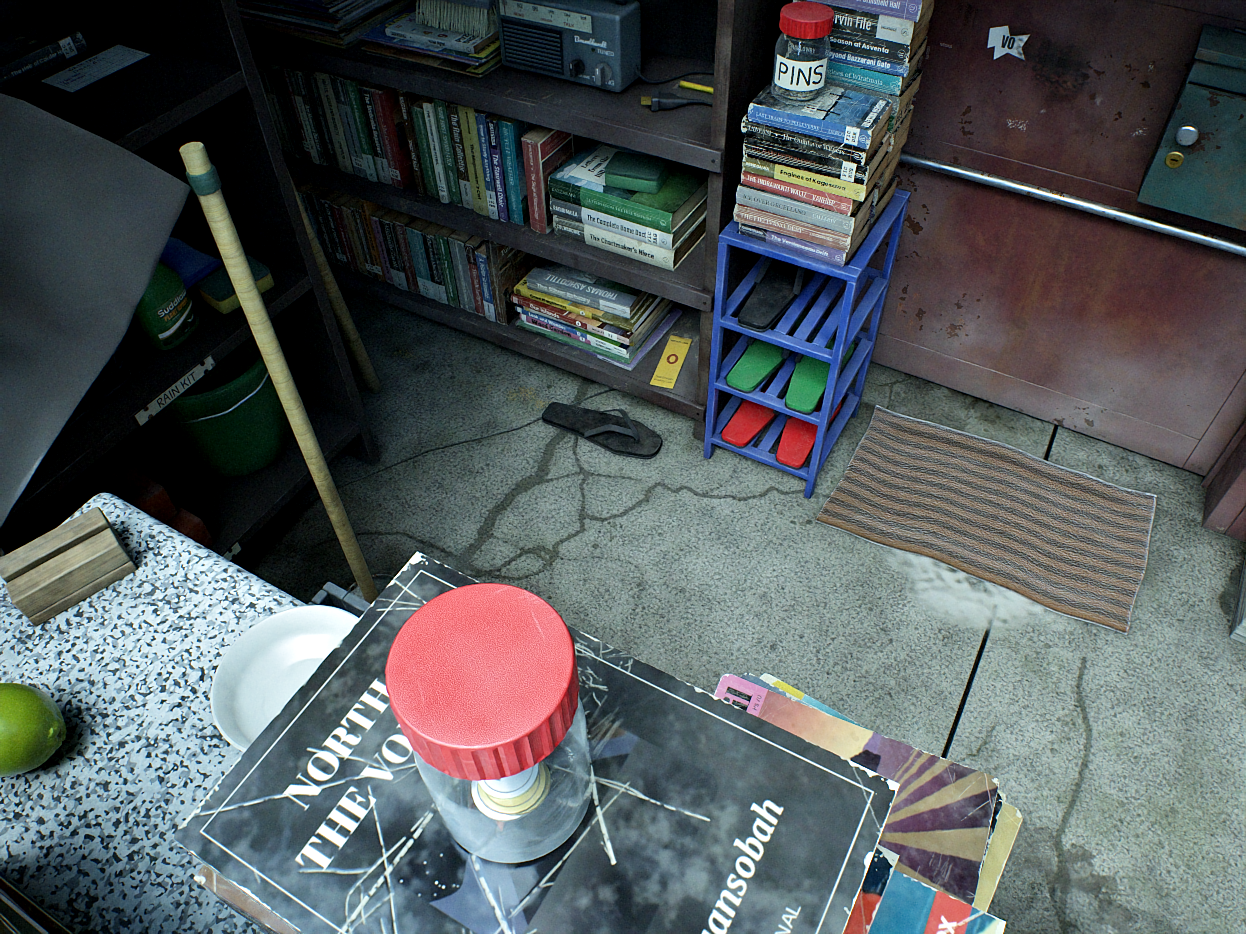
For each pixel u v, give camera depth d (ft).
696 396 5.477
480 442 5.771
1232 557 5.039
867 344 5.338
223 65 3.773
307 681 1.195
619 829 1.057
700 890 1.008
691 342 5.880
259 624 1.942
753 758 1.112
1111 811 4.095
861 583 4.989
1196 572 4.977
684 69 4.785
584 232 5.111
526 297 5.807
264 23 5.290
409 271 6.157
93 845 1.720
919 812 2.629
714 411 5.330
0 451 3.764
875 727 4.417
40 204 2.265
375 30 5.028
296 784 1.100
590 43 4.456
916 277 5.534
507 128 4.868
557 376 6.171
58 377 2.386
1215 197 4.044
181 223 4.844
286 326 5.011
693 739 1.131
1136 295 4.882
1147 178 4.149
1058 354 5.380
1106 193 4.595
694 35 4.775
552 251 5.205
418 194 5.582
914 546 5.106
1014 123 4.608
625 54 4.468
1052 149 4.596
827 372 5.109
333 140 5.640
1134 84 4.187
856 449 5.616
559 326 5.826
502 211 5.302
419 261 6.029
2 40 3.883
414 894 1.010
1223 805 4.090
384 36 4.966
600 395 6.037
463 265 5.846
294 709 1.168
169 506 4.568
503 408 5.974
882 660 4.665
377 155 5.543
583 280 5.680
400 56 4.937
